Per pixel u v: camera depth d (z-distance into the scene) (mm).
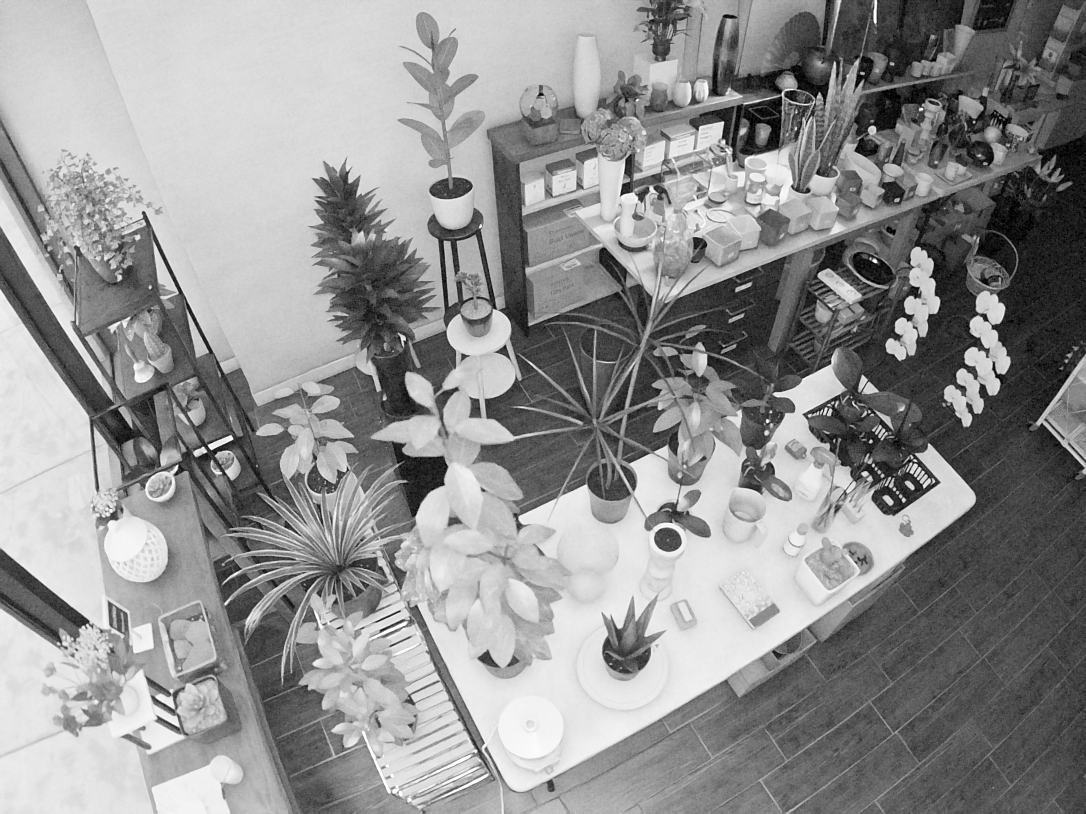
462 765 2114
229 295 2937
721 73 3070
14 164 2221
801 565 1959
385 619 2219
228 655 1555
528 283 3536
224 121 2372
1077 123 5001
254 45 2220
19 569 1354
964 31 3667
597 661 1884
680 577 2065
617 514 2130
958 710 2416
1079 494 2904
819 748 2381
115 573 1684
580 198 3542
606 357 3290
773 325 3532
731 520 2050
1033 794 2161
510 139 2918
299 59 2351
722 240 2972
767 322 3464
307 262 3034
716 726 2462
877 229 3977
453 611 1449
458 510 1134
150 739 1400
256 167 2582
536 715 1603
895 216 3292
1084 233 4390
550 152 2906
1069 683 2424
